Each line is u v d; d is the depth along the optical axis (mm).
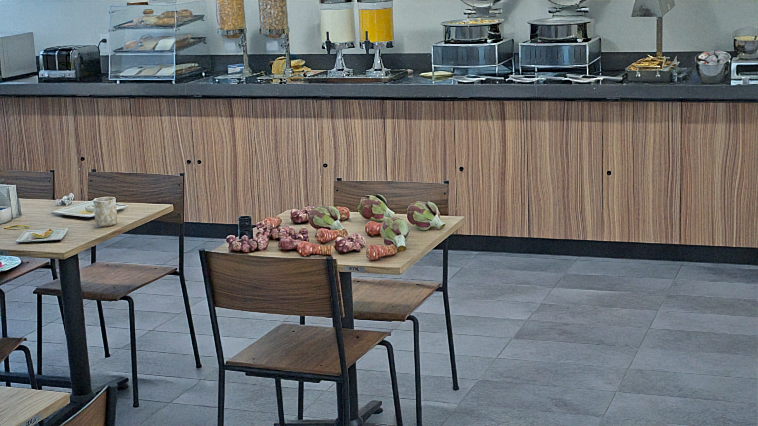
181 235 5224
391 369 4288
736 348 5315
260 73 7613
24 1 8258
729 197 6439
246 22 7739
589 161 6650
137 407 4960
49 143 7804
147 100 7494
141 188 5298
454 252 7040
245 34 7372
